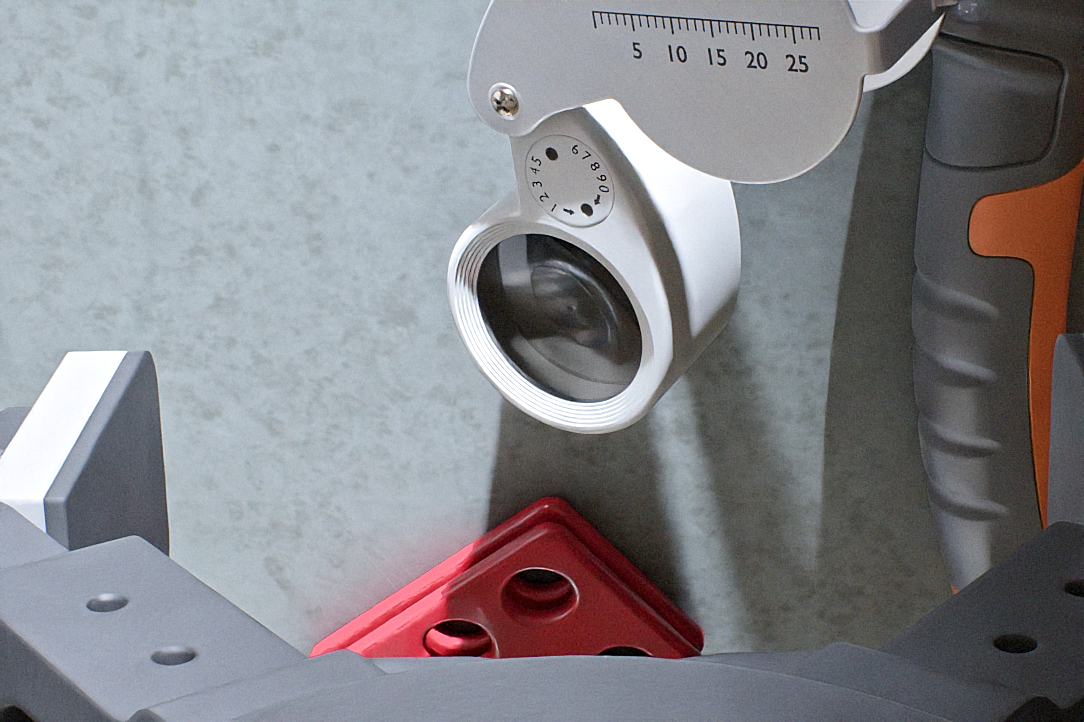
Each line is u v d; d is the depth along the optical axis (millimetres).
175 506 368
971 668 140
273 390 355
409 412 356
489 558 361
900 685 132
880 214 333
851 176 330
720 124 283
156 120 330
